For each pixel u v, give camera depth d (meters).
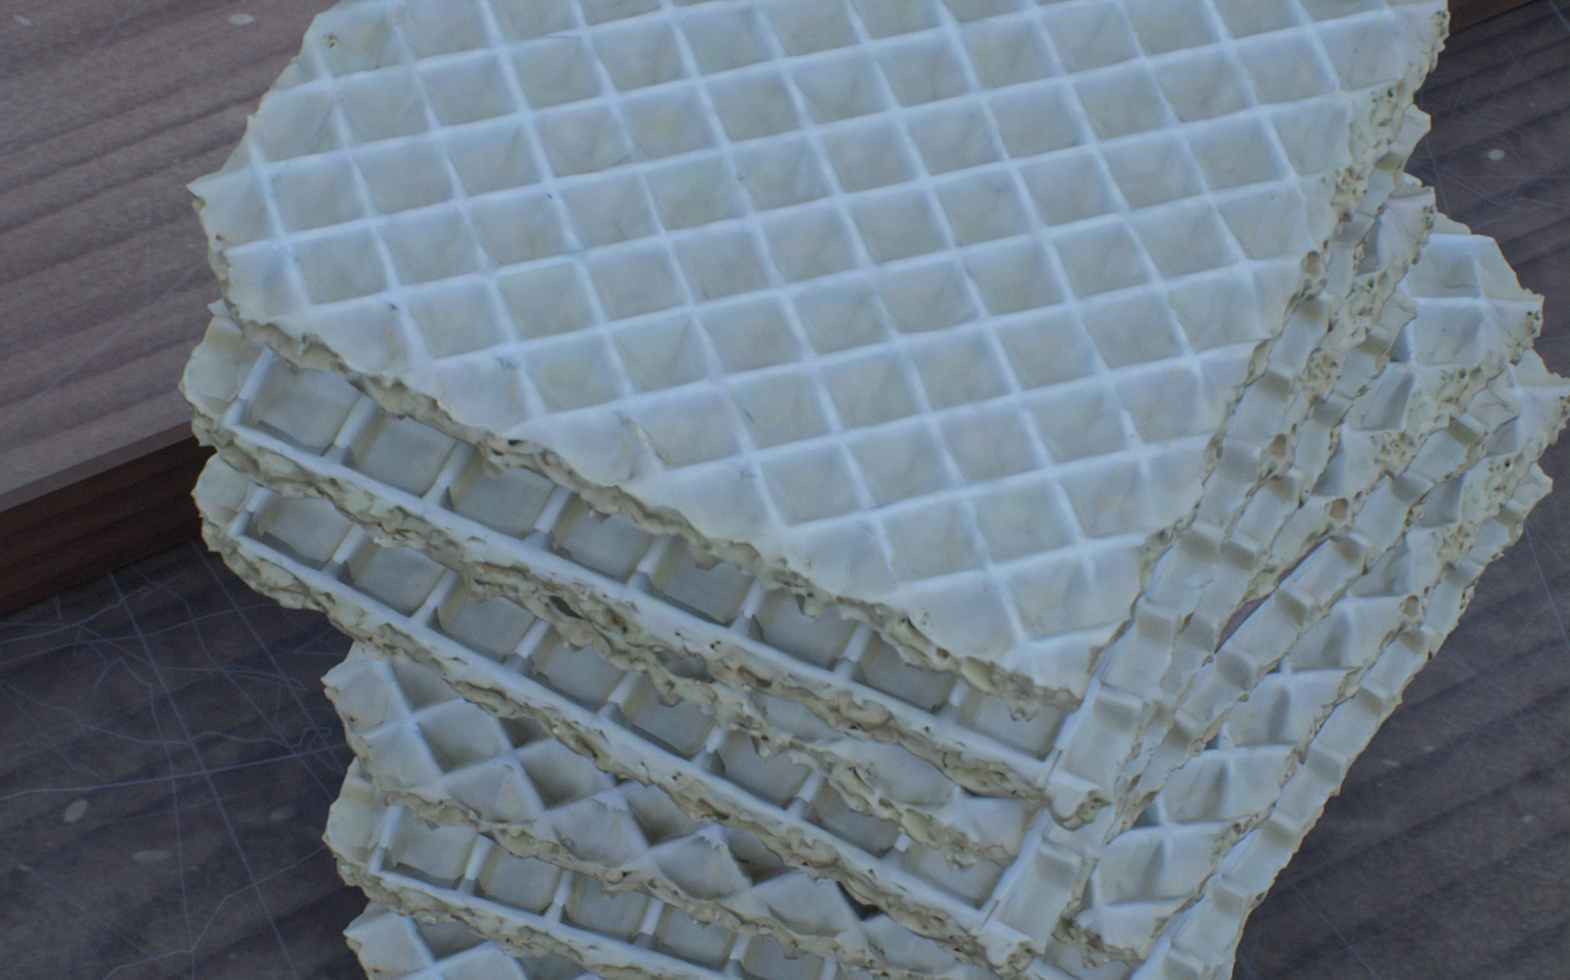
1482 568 0.390
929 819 0.316
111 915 0.409
